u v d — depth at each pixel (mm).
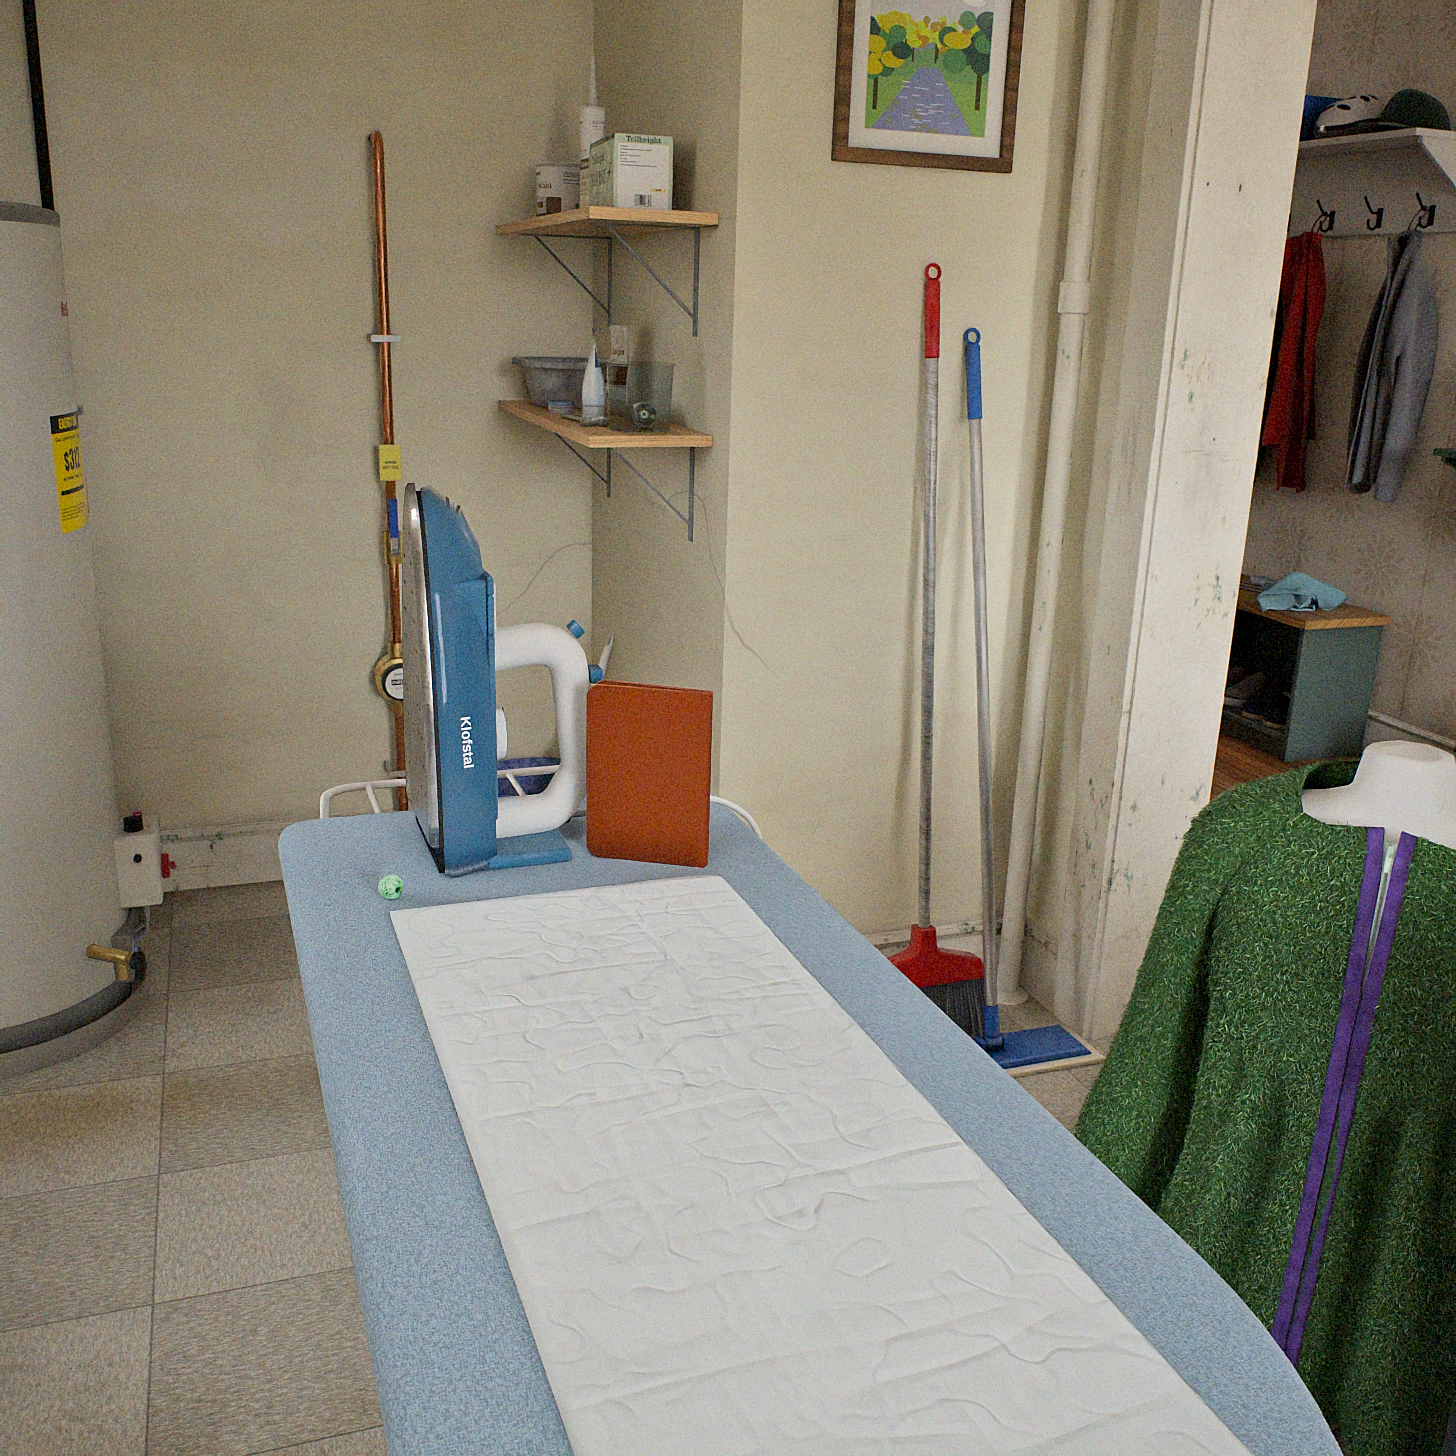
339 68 2778
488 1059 800
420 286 2950
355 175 2845
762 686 2468
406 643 1071
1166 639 2402
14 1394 1692
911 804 2645
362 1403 1701
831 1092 778
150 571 2932
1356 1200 1532
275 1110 2305
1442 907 1431
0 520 2173
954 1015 2596
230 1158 2174
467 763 1036
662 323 2615
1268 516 4732
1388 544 4248
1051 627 2538
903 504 2458
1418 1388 1527
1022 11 2253
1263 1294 1609
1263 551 4768
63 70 2621
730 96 2200
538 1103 758
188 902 3070
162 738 3039
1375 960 1454
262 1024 2573
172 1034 2528
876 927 2700
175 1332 1806
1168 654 2413
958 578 2539
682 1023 847
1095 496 2478
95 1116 2270
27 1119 2254
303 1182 2122
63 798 2359
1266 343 2298
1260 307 2274
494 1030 832
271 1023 2578
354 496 3029
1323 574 4512
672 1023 847
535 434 3122
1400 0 4041
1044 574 2510
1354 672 4272
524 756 3334
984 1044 2493
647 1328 594
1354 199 4245
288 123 2776
